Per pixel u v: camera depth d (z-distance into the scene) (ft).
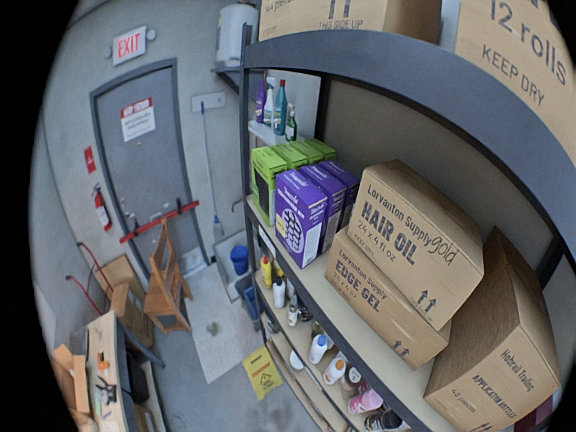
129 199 3.314
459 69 0.334
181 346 4.180
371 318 1.298
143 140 3.177
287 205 1.540
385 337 1.223
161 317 4.498
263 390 3.883
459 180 1.416
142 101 2.705
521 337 0.280
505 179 0.943
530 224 0.712
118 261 3.189
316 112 2.853
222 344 4.800
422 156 1.718
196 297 5.644
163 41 2.358
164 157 3.963
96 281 2.337
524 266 0.628
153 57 2.350
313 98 2.812
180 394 3.103
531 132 0.171
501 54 0.217
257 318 4.741
